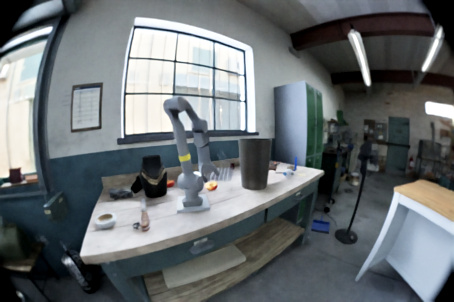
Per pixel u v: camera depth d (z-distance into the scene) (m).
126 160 0.940
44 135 0.507
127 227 0.463
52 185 0.575
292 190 0.866
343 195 2.393
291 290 0.819
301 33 1.753
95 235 0.369
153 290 0.646
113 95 0.807
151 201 0.707
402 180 2.477
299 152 1.599
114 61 0.746
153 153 1.058
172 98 0.506
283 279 0.950
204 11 1.042
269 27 1.595
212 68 1.361
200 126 0.706
